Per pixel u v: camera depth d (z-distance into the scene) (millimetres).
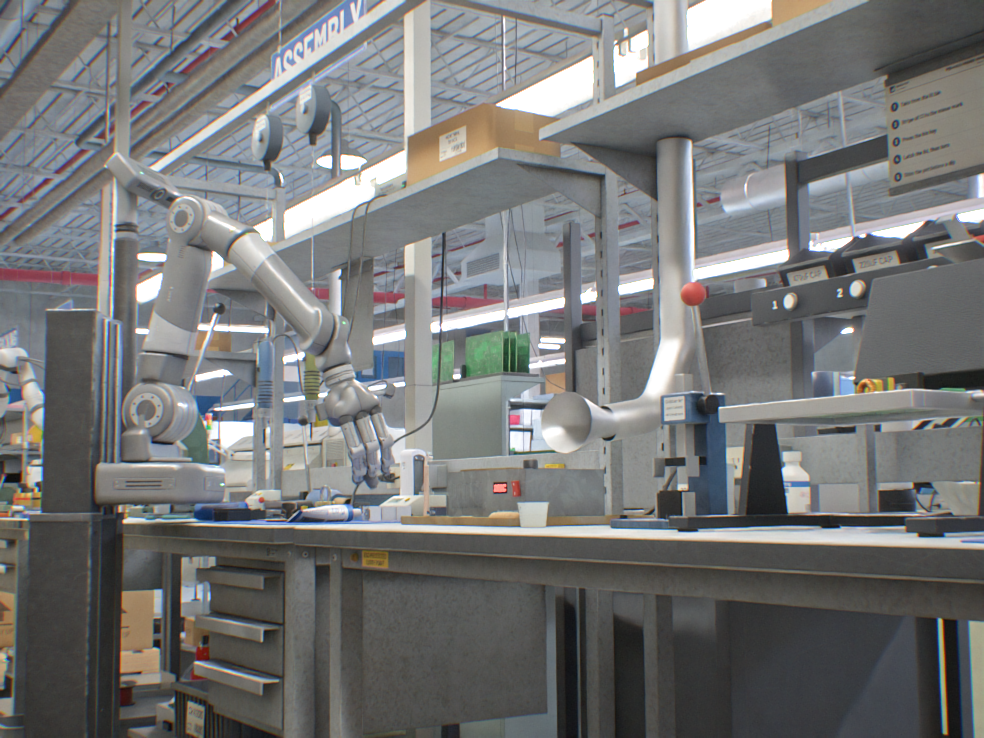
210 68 6187
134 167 2703
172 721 3594
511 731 3578
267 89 3059
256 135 3081
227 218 2561
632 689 2729
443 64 13657
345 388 2394
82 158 17222
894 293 1541
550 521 1858
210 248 2558
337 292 10882
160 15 12001
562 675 2895
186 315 2573
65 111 14895
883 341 1527
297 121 2898
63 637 2443
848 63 1967
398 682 2319
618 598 2783
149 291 10893
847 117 15689
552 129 2334
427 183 2718
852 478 2070
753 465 1509
